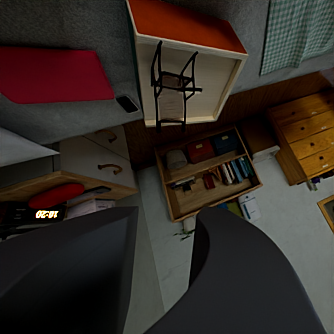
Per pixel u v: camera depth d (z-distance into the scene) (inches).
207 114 14.84
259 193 73.33
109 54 10.16
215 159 76.32
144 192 69.16
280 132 67.44
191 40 8.17
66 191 18.72
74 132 14.70
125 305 3.11
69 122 13.50
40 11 7.49
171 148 64.86
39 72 9.14
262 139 69.22
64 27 8.27
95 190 23.57
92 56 9.50
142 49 7.77
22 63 8.51
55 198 18.75
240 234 2.18
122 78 11.87
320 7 12.68
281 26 13.01
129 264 3.09
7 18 7.29
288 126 67.40
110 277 2.32
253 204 61.57
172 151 65.92
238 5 10.50
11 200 18.04
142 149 62.67
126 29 9.36
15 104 10.62
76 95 11.15
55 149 18.74
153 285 54.48
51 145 18.85
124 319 3.15
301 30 14.02
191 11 9.51
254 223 68.50
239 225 2.55
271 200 72.65
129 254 2.99
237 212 65.04
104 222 2.22
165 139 62.65
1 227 17.48
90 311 2.03
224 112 61.69
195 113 14.00
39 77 9.36
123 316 3.02
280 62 16.76
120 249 2.46
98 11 8.24
